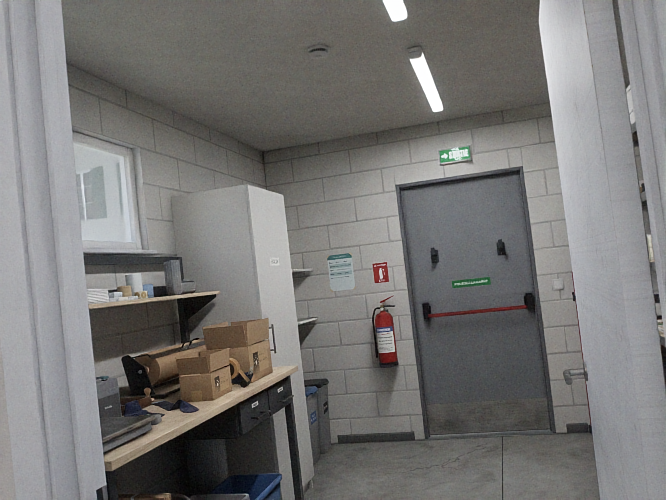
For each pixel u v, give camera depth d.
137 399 2.647
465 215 4.885
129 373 2.826
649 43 0.722
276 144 5.036
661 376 0.828
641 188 3.163
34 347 0.934
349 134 4.976
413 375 4.905
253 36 2.813
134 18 2.489
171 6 2.424
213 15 2.549
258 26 2.710
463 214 4.889
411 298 4.916
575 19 0.957
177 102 3.645
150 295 3.051
